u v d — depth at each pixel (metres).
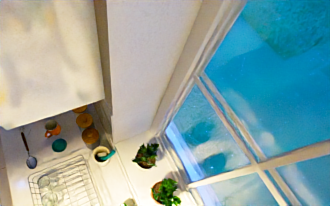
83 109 1.102
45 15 0.344
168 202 0.714
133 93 0.588
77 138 1.163
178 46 0.478
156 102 0.733
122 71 0.465
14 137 1.118
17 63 0.403
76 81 0.537
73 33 0.401
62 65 0.463
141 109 0.727
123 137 0.936
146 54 0.449
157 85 0.613
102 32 0.384
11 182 1.012
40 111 0.583
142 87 0.580
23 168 1.050
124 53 0.412
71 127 1.190
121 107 0.635
